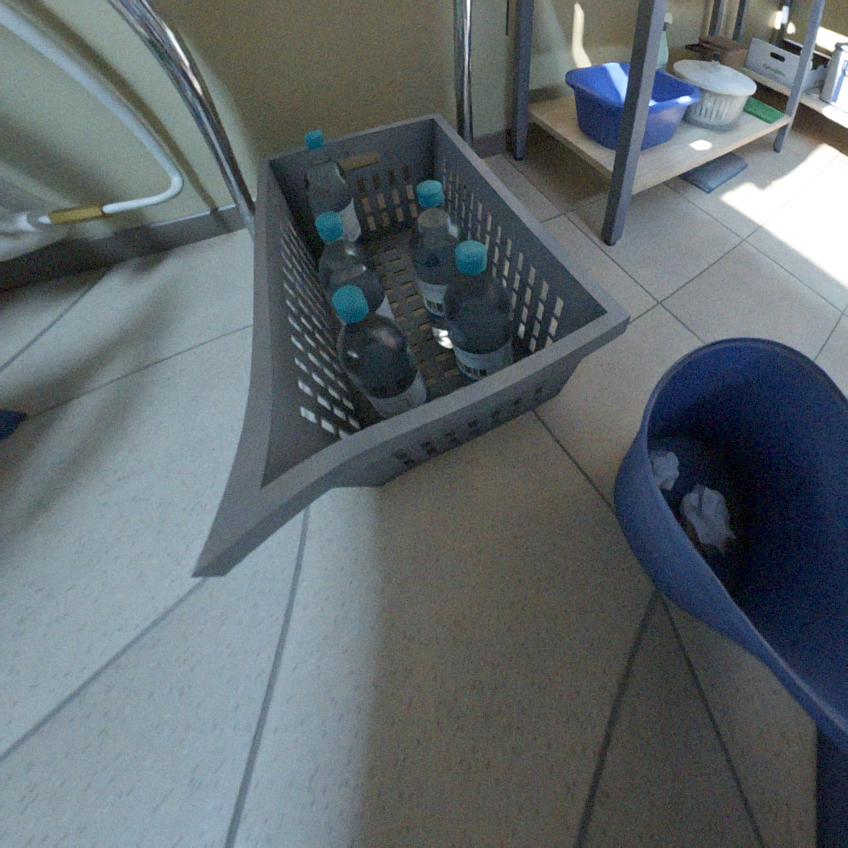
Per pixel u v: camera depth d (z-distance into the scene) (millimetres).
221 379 469
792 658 245
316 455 240
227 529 212
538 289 537
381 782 278
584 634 315
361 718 290
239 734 292
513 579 335
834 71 1281
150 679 310
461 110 886
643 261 838
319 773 281
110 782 289
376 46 801
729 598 190
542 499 401
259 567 339
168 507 373
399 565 338
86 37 494
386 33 801
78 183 559
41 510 384
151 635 323
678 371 355
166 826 278
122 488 388
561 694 297
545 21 1051
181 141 602
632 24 1255
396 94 889
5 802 291
